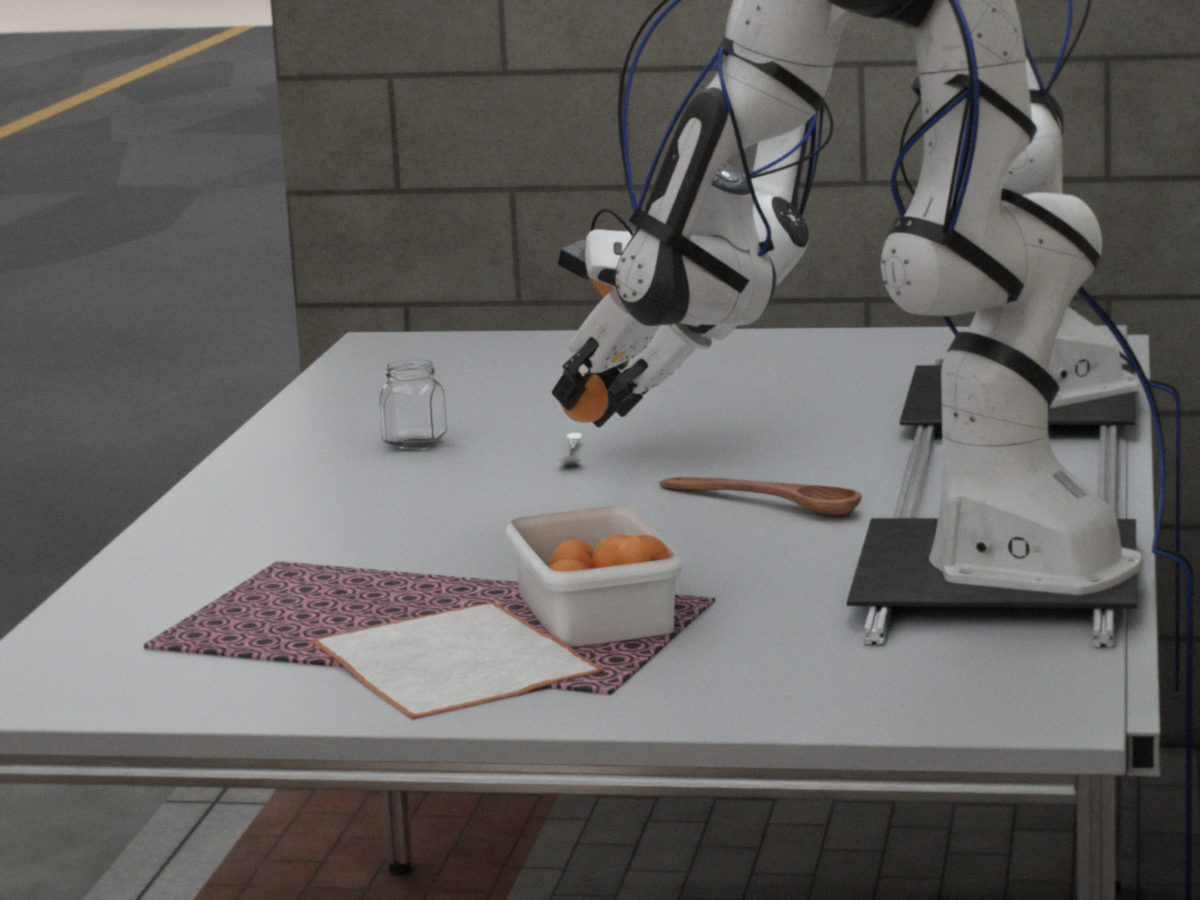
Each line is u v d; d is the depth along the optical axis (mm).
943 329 4200
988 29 2875
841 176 4761
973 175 2886
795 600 3029
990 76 2879
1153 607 2959
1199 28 4592
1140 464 3473
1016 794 2618
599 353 3222
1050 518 2940
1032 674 2775
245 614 3061
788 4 2955
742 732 2664
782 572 3123
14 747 2772
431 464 3622
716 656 2871
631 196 3040
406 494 3495
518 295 4917
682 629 2953
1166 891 4370
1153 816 4650
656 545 2910
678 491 3449
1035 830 4619
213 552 3301
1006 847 4559
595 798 4841
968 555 2989
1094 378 3690
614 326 3200
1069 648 2842
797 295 4830
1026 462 2966
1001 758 2601
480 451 3670
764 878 4490
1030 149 3511
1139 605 2967
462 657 2884
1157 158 4661
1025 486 2957
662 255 3003
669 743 2653
